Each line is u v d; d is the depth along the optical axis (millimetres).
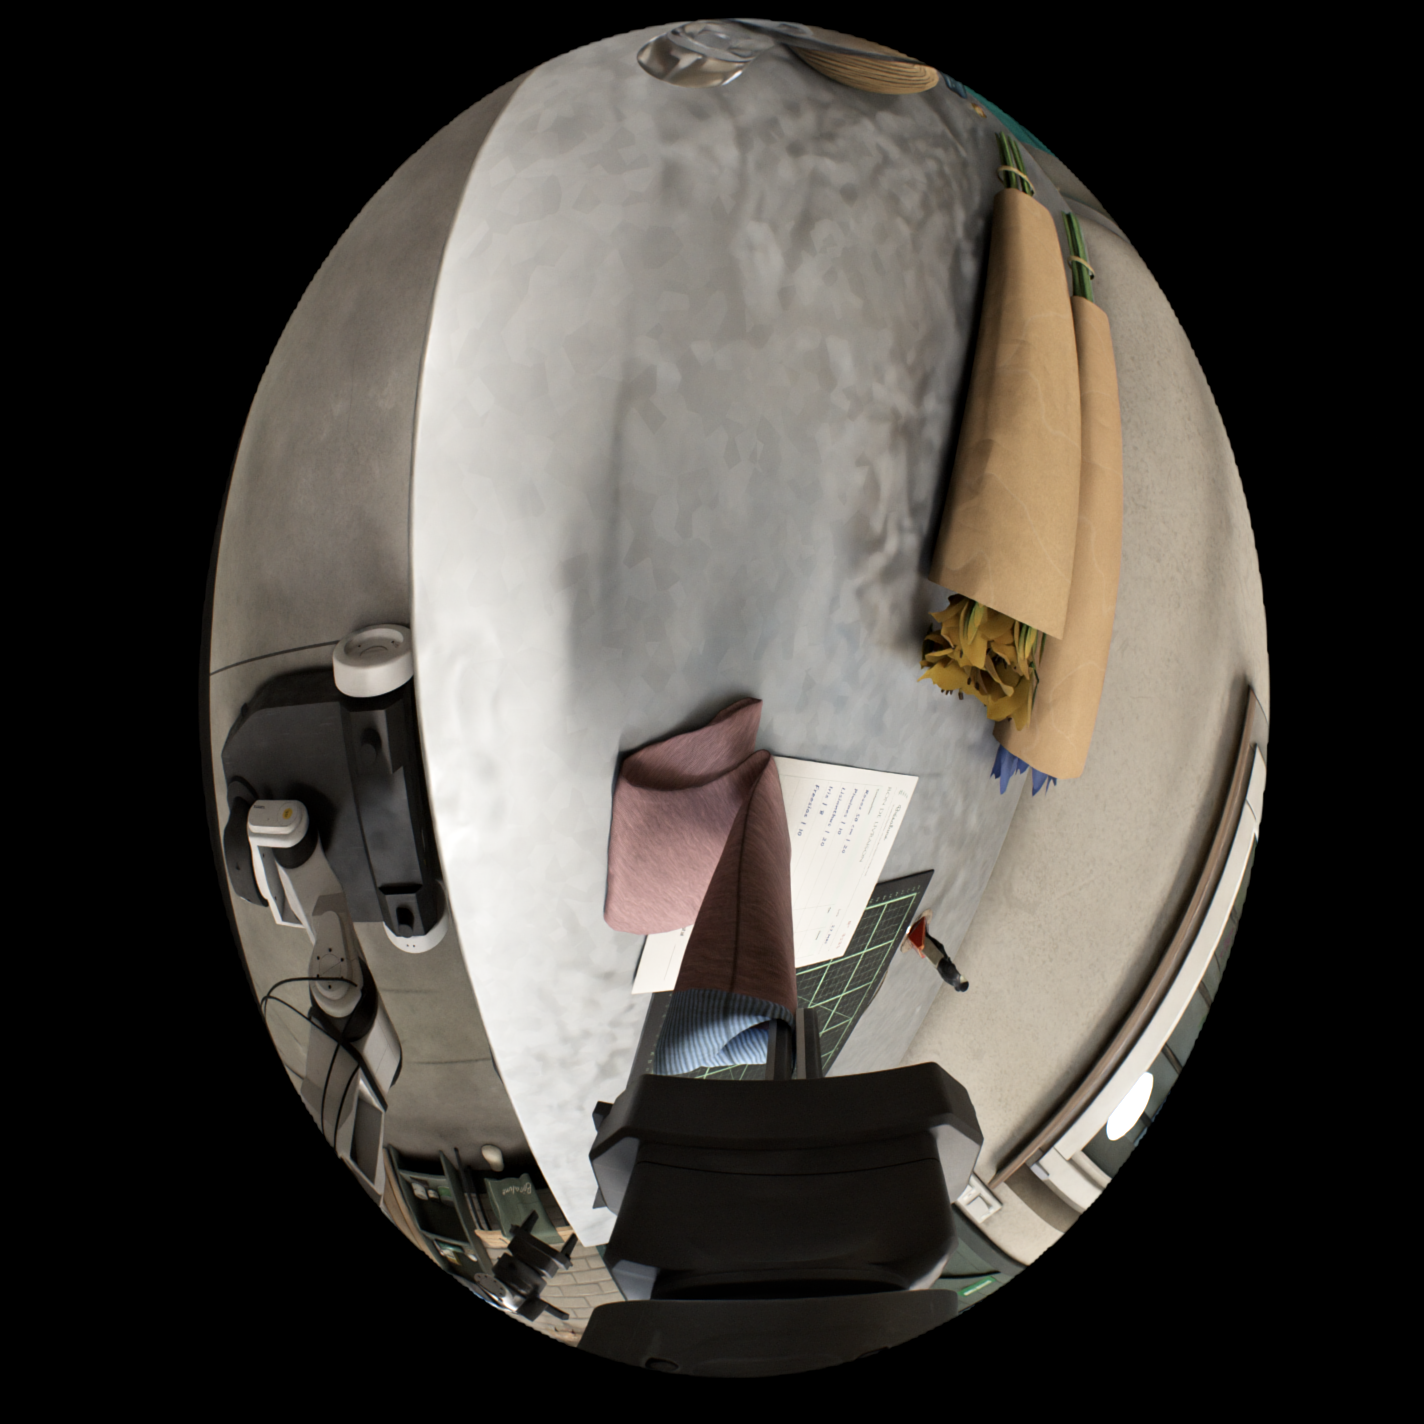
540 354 153
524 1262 415
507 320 140
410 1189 1114
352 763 695
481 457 156
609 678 216
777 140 152
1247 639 220
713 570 224
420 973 1113
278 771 604
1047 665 343
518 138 101
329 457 625
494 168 104
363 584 767
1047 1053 487
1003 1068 556
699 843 265
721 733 247
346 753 696
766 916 203
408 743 780
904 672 322
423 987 1131
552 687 203
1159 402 301
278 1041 717
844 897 376
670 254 160
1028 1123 488
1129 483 379
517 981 245
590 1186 389
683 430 193
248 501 477
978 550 242
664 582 214
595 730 221
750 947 195
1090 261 317
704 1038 175
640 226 149
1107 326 250
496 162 103
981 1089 588
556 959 255
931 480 276
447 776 189
